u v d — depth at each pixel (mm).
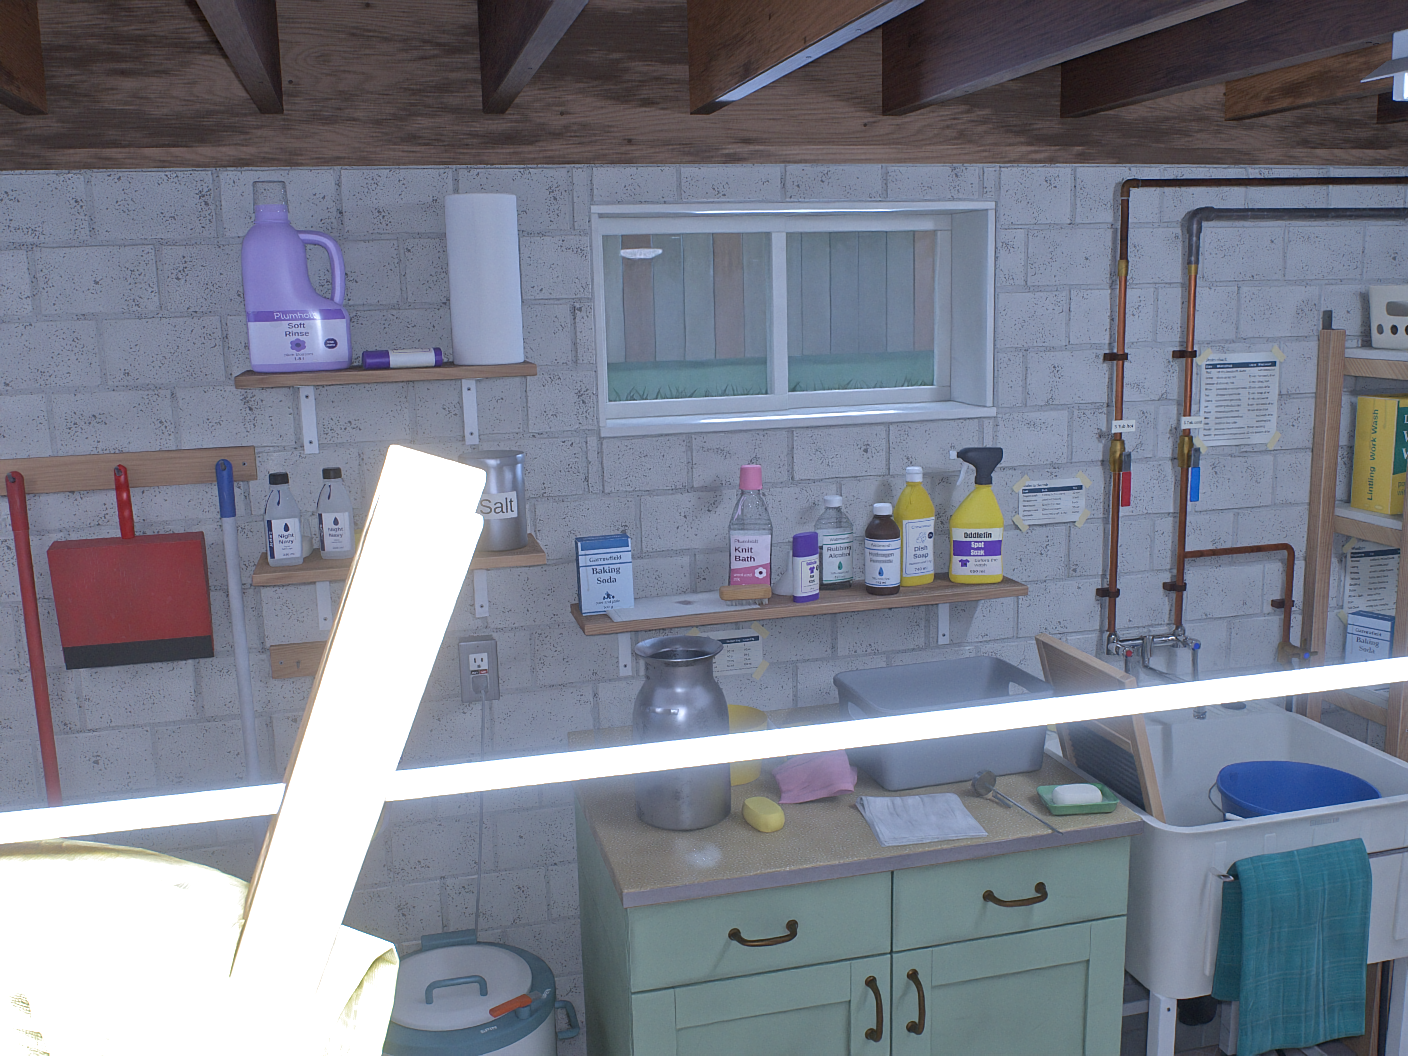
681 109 2535
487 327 2147
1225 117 2821
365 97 2390
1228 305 2662
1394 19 1824
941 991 2164
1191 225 2566
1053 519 2641
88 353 2151
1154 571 2735
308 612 2314
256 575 2086
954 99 2667
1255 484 2753
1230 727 2708
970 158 2541
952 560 2505
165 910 149
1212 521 2743
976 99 2679
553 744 2470
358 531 2269
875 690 2516
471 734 2428
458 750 2427
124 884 151
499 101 2293
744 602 2359
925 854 2075
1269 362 2705
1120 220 2539
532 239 2296
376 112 2399
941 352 2711
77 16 2249
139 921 146
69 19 2247
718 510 2471
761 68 2076
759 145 2435
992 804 2243
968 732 161
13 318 2117
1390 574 2872
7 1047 138
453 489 128
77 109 2275
